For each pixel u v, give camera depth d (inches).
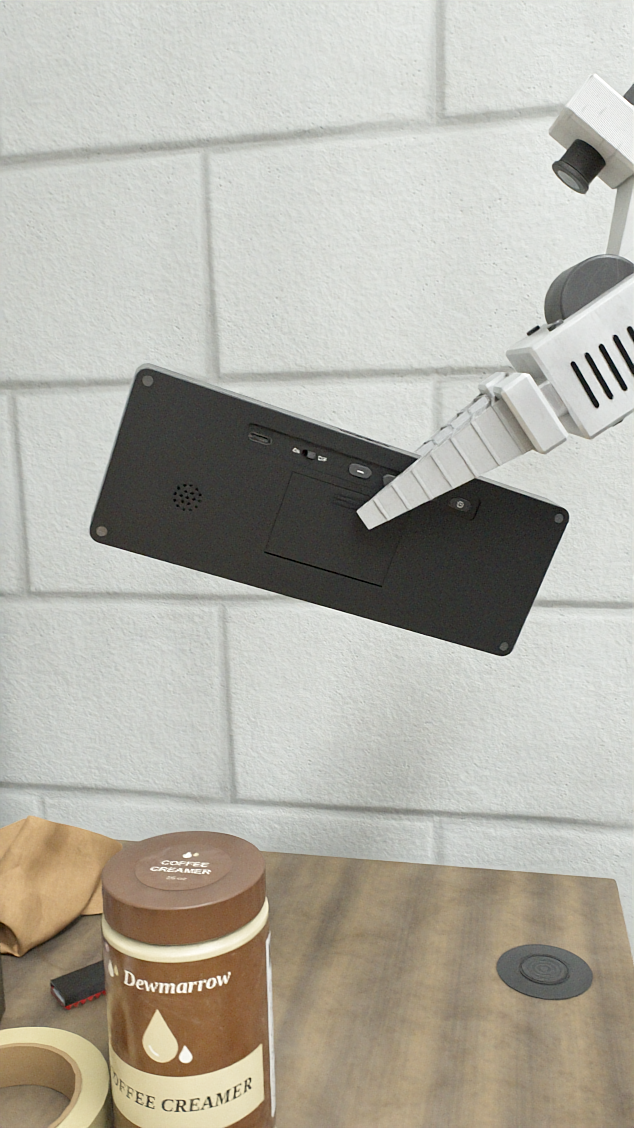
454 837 34.28
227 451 14.08
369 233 31.38
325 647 34.10
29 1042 20.60
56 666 36.60
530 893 28.29
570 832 33.38
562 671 32.41
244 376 33.16
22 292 34.33
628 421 30.61
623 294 12.89
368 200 31.21
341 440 14.35
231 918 16.94
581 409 13.26
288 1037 22.00
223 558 14.59
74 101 32.75
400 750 34.14
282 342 32.60
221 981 16.92
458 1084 20.33
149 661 35.71
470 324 31.17
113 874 17.78
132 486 13.98
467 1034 21.96
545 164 29.88
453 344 31.39
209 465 14.10
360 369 32.20
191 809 36.39
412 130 30.66
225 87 31.58
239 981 17.17
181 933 16.60
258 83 31.33
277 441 14.21
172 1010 16.79
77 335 34.16
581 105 13.06
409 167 30.77
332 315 32.08
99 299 33.75
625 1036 21.75
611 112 13.05
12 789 38.07
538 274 30.46
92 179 33.08
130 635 35.70
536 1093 20.01
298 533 14.69
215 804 36.23
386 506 14.35
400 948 25.55
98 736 36.71
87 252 33.56
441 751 33.81
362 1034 22.05
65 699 36.75
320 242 31.77
